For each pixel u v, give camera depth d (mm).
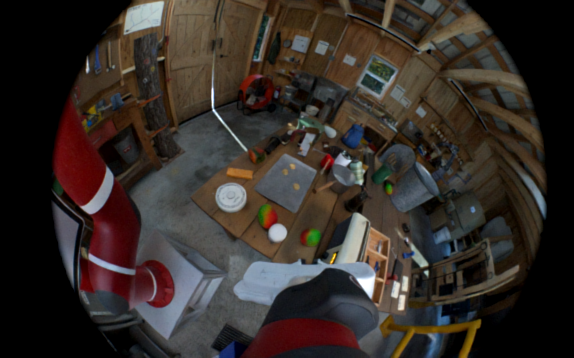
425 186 629
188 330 432
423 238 1853
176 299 271
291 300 89
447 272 747
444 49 618
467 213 1538
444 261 853
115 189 110
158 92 659
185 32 612
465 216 1568
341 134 1187
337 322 63
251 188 565
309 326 56
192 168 1283
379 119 1804
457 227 1681
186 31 610
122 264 92
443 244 2004
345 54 1753
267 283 144
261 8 987
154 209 864
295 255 458
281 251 452
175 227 887
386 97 1977
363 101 2188
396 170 1136
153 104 669
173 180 1112
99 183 65
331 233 558
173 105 1214
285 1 1087
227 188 490
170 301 250
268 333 53
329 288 80
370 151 2307
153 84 549
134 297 97
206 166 1366
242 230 451
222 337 515
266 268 187
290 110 2815
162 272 299
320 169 781
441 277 783
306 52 1925
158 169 1075
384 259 540
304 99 2768
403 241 700
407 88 1645
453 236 1824
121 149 600
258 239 452
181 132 1520
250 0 732
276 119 2442
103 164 76
